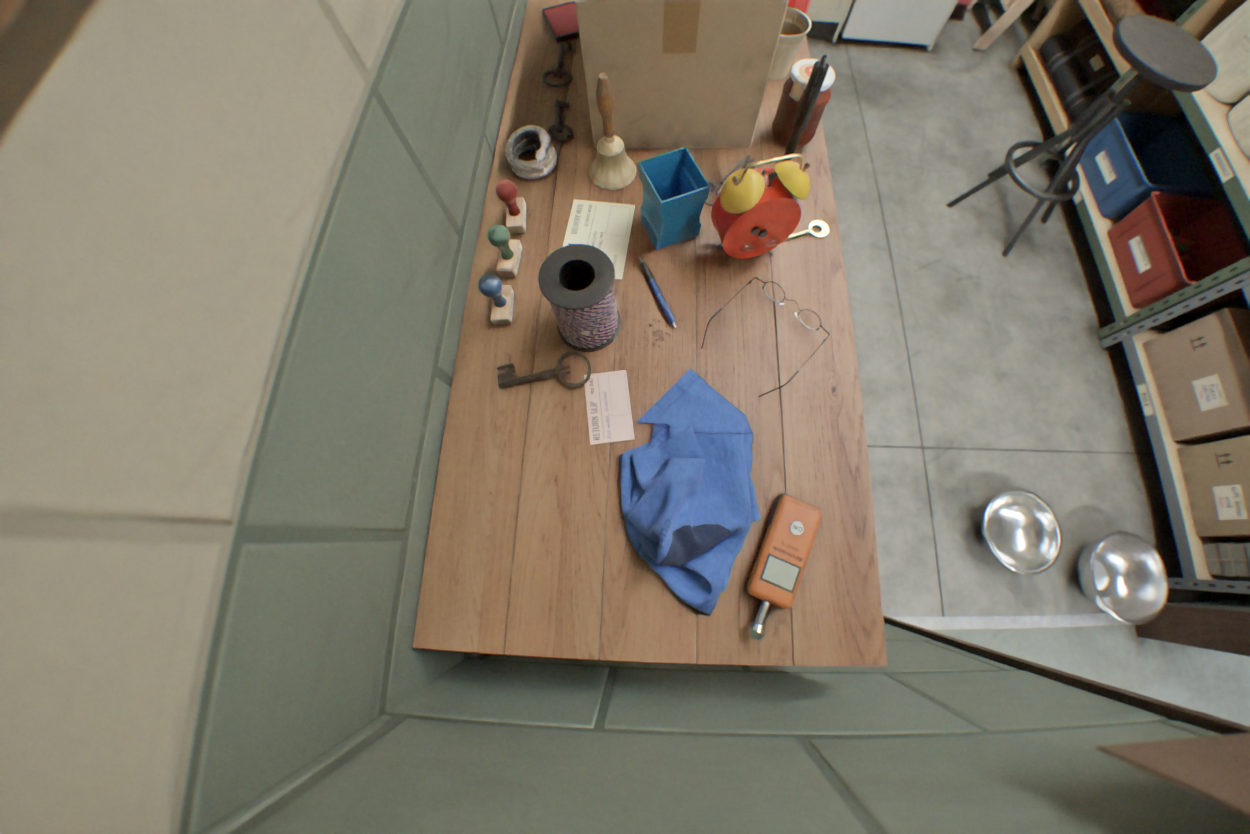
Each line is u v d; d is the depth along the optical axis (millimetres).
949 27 2025
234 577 271
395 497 462
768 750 391
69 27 162
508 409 571
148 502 215
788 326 598
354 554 396
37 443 166
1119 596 1245
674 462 499
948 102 1864
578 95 732
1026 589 1281
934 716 464
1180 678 1187
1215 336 1152
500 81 713
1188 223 1414
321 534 353
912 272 1604
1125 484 1363
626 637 492
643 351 591
